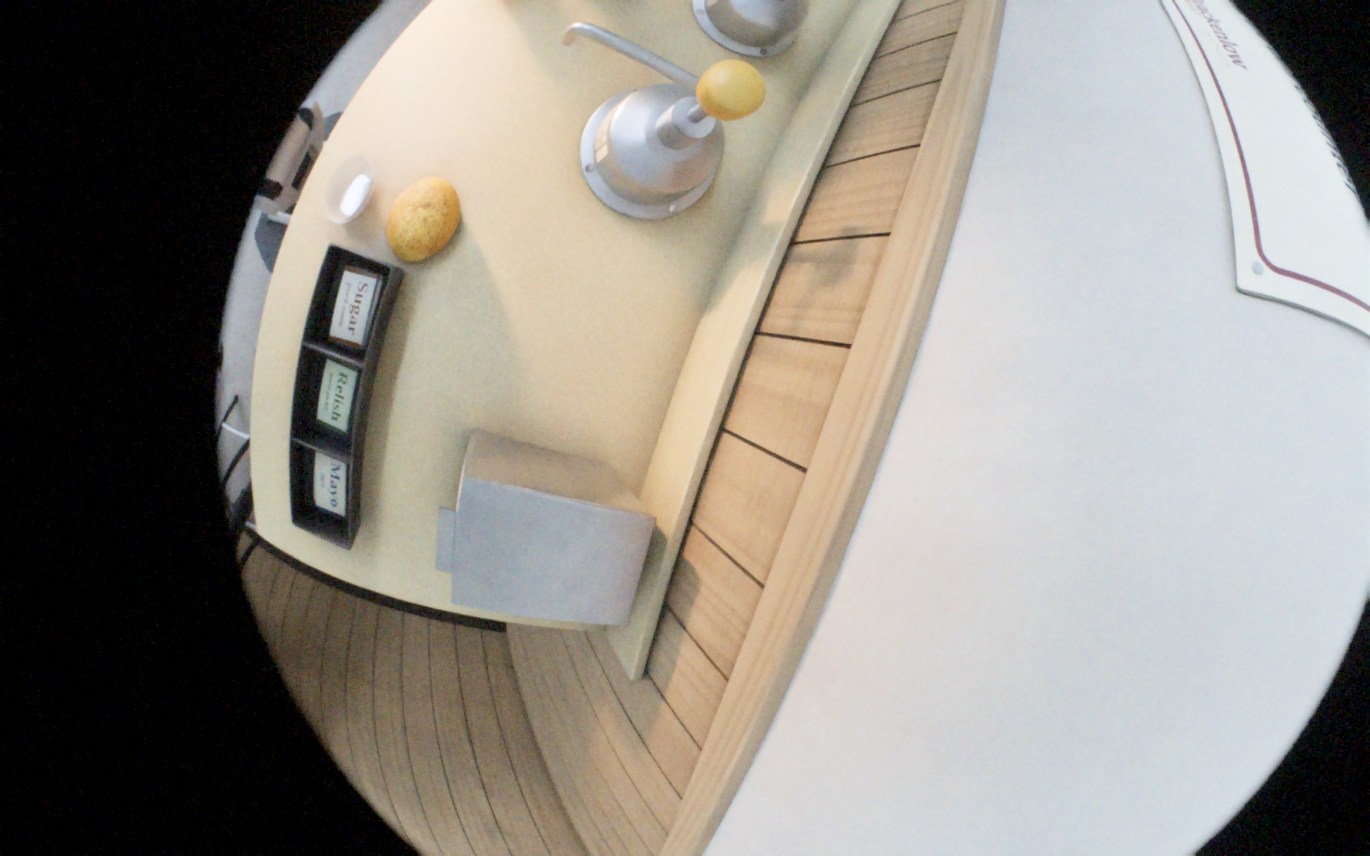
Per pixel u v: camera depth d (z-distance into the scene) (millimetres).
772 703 269
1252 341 130
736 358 394
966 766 174
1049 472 201
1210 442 142
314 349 178
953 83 287
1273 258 116
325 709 231
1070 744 142
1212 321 149
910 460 264
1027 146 251
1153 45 167
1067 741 144
